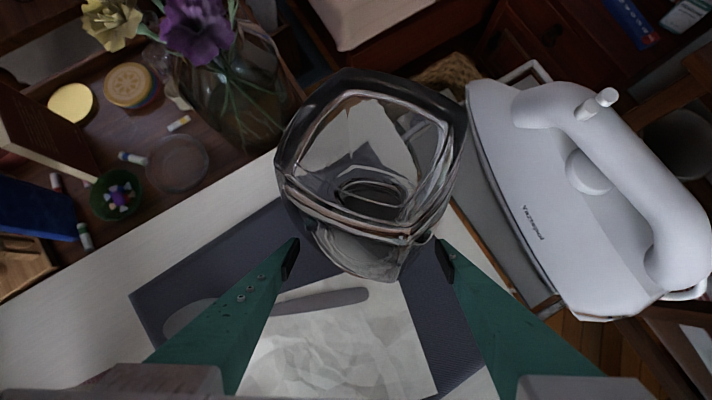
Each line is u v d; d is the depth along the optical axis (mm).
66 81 675
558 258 304
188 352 91
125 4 309
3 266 580
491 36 1075
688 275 240
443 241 168
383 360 319
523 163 310
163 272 344
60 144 573
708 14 777
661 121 1043
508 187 335
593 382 76
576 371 83
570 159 281
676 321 583
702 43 961
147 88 649
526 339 94
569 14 798
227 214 356
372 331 325
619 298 271
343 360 320
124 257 350
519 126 307
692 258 233
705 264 234
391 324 325
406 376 315
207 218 356
